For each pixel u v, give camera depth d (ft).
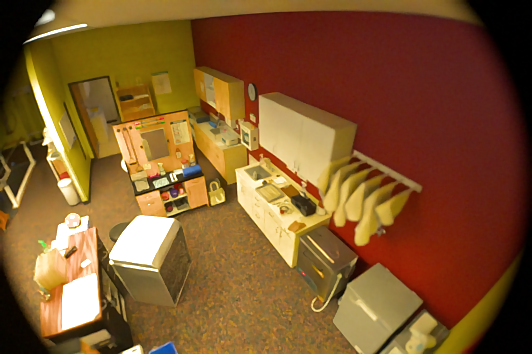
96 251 8.185
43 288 6.269
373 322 7.093
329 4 5.062
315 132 8.442
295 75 10.046
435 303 7.112
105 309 7.054
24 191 16.906
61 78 16.406
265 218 12.309
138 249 8.725
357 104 7.791
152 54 19.125
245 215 14.864
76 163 15.343
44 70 12.441
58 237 9.131
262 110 11.217
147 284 8.996
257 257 12.263
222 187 17.322
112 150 22.428
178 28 19.112
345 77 7.862
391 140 7.095
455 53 4.814
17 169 19.574
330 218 10.883
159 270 8.521
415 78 5.871
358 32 6.860
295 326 9.380
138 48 18.342
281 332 9.189
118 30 16.932
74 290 6.753
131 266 8.433
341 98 8.300
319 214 10.686
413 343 5.741
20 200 15.841
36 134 24.615
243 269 11.675
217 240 13.211
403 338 6.349
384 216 6.259
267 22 10.517
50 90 13.121
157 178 13.672
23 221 14.084
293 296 10.488
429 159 6.211
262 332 9.197
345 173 7.634
